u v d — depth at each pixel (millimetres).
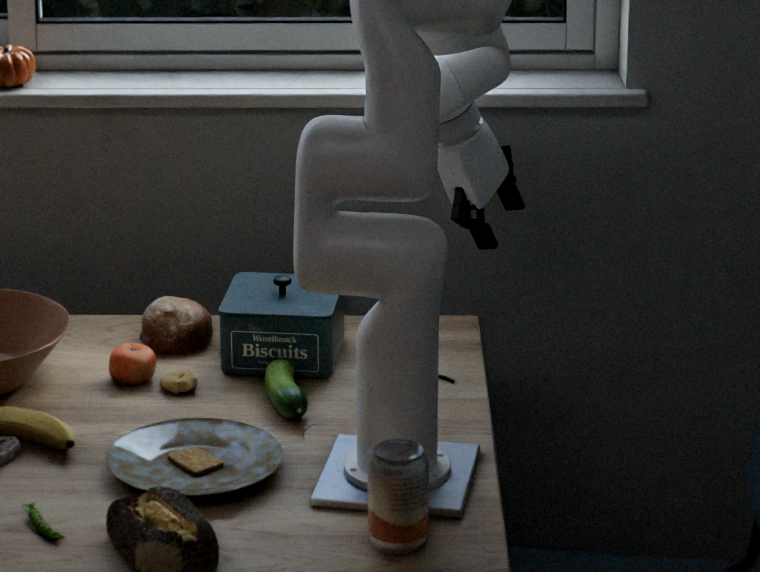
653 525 3182
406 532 2194
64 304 3072
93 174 3012
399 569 2179
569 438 3138
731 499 3169
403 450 2202
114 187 3018
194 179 3014
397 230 2268
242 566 2185
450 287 3064
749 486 2722
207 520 2286
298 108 2982
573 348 3094
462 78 2624
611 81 3007
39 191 3019
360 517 2294
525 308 3074
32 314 2735
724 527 3184
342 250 2267
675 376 3107
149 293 3067
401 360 2291
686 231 3039
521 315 3078
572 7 3046
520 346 3092
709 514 3177
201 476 2382
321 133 2267
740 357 3098
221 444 2459
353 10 2274
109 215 3030
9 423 2469
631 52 2958
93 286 3064
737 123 2989
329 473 2375
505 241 3043
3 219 3032
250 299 2692
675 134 2994
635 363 3101
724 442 3140
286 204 3026
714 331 3086
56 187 3018
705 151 3002
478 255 3049
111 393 2621
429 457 2346
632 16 2942
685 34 2950
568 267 3055
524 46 3063
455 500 2309
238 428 2479
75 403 2590
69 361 2720
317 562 2194
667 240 3043
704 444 3141
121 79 3019
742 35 2950
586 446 3142
